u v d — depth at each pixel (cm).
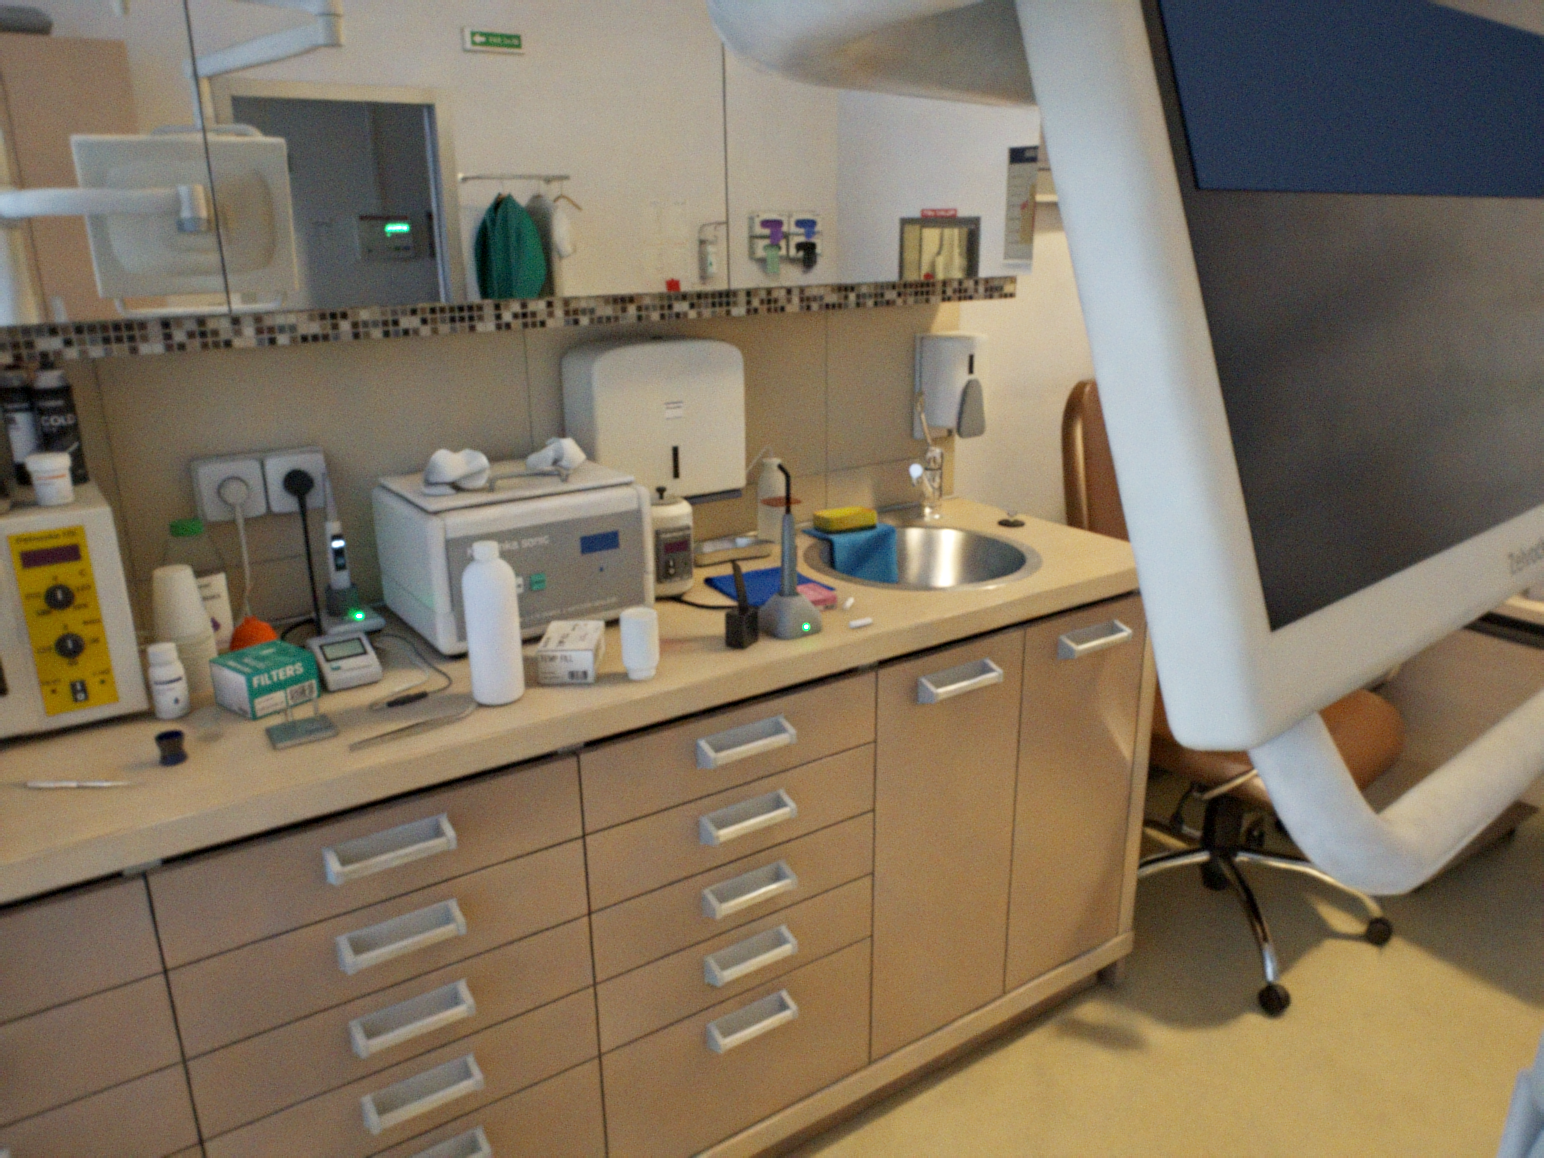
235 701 139.0
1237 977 231.6
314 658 142.3
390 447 174.0
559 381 187.0
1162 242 28.5
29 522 125.7
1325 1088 201.5
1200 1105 198.1
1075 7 28.4
